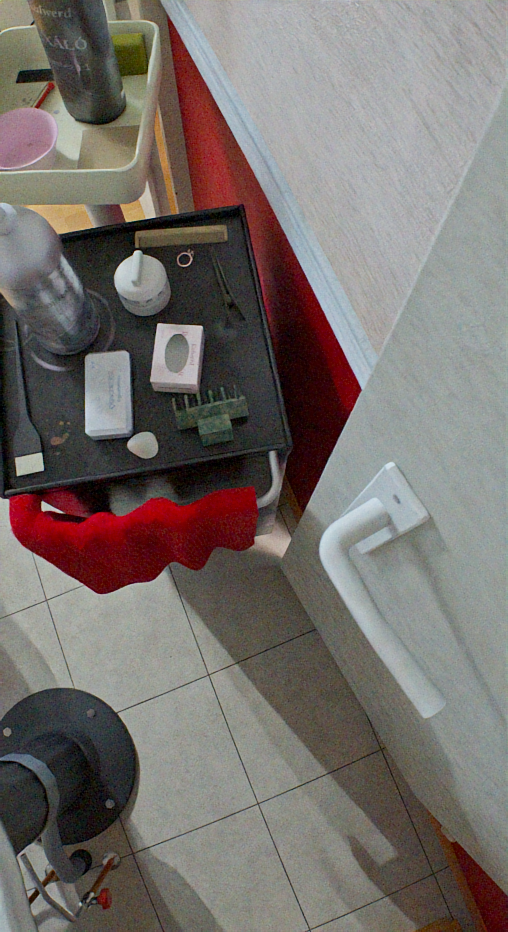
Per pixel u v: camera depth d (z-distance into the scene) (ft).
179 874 4.172
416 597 1.427
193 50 2.370
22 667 4.594
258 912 4.095
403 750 3.422
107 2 2.580
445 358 0.728
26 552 4.852
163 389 2.249
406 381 0.864
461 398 0.742
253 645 4.650
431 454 0.916
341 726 4.481
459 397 0.746
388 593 1.683
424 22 0.962
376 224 1.496
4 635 4.663
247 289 2.401
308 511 2.207
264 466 2.465
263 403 2.262
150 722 4.487
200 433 2.101
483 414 0.713
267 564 4.828
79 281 2.055
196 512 2.085
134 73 2.518
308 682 4.573
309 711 4.512
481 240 0.549
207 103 2.659
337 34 1.269
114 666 4.603
